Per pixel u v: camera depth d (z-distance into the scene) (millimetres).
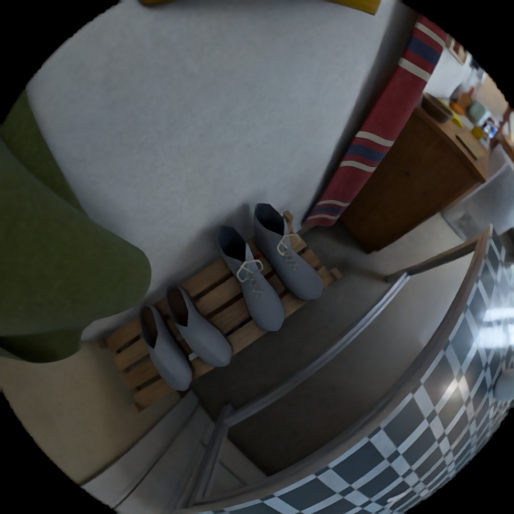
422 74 197
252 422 810
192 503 178
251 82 191
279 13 104
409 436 199
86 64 62
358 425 259
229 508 153
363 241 1094
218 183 338
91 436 222
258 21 110
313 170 525
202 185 316
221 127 234
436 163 456
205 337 439
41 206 88
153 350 409
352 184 623
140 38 75
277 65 181
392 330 970
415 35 111
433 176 496
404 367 891
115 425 324
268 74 190
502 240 1237
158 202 279
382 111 330
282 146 352
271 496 170
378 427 215
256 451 745
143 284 241
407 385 254
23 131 53
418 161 519
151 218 297
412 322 982
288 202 618
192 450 499
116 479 158
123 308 217
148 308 498
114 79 97
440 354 251
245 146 296
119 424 339
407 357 911
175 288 520
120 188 208
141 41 78
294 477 198
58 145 103
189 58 124
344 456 199
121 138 156
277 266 516
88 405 292
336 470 189
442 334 296
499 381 178
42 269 93
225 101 199
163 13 61
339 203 752
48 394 192
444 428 189
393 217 789
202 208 371
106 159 162
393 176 662
